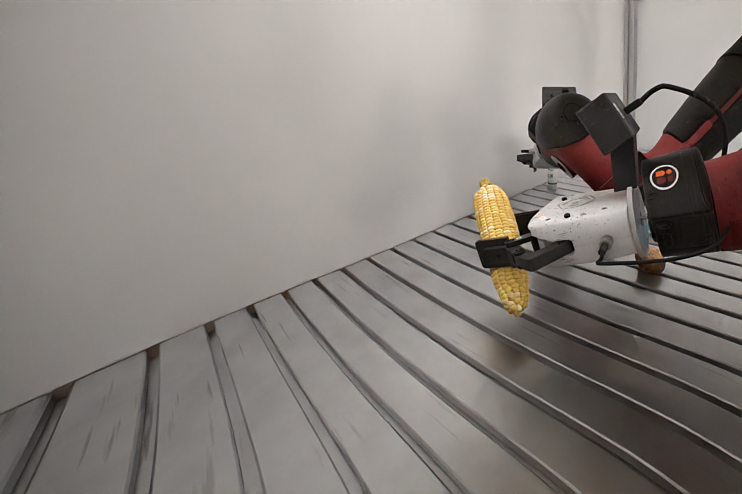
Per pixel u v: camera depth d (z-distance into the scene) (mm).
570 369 300
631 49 1218
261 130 380
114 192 289
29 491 222
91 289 289
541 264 291
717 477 201
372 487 201
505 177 774
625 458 220
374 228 530
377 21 476
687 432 231
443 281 460
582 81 997
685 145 400
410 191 576
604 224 286
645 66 1235
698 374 277
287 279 429
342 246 490
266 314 377
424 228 612
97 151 278
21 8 249
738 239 241
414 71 543
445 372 301
